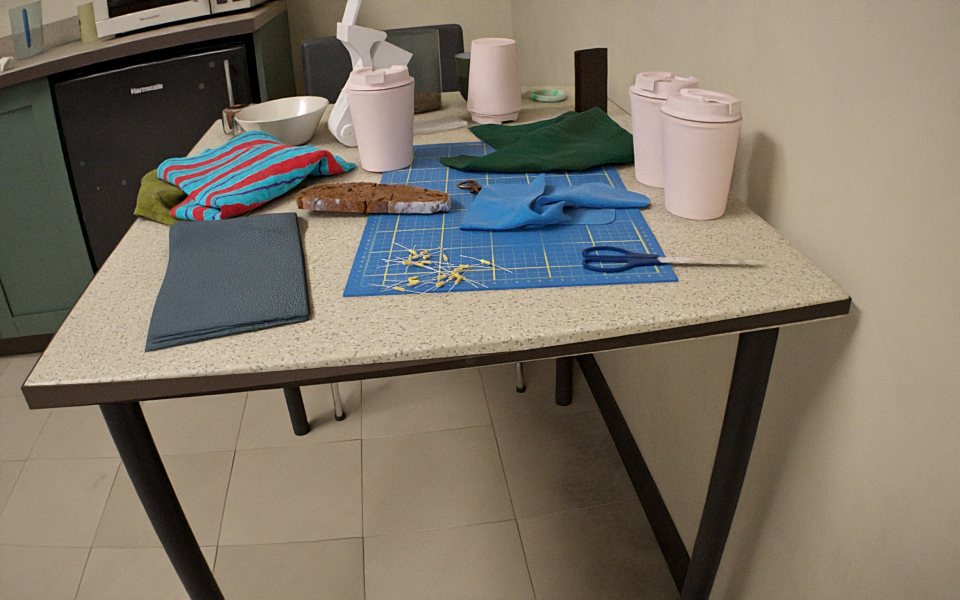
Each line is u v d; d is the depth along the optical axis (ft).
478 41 3.496
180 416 5.419
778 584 2.535
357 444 5.092
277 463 4.915
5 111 4.941
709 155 2.244
